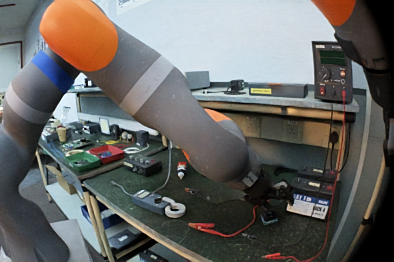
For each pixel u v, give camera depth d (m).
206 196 0.716
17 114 0.399
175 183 0.834
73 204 1.635
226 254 0.432
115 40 0.361
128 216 0.648
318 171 0.555
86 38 0.337
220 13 0.935
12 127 0.424
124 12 1.446
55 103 0.457
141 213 0.648
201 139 0.381
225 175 0.399
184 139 0.390
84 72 0.382
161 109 0.396
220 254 0.436
